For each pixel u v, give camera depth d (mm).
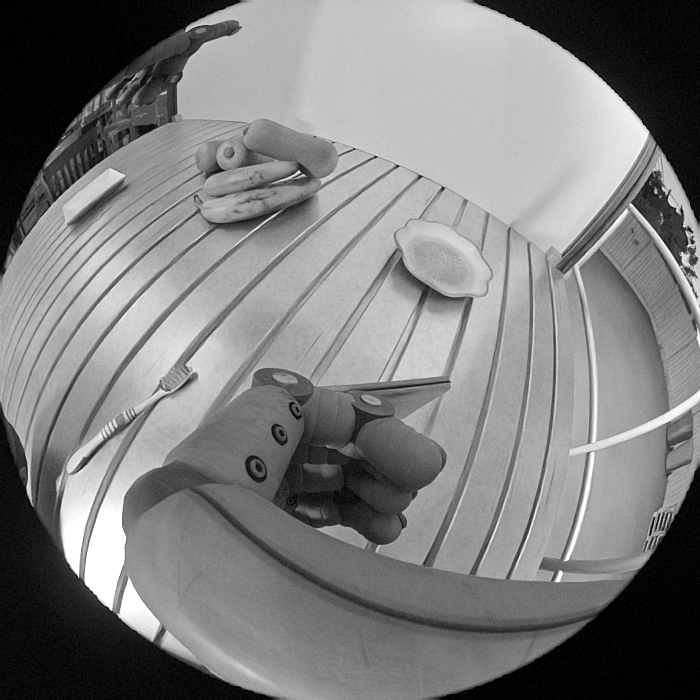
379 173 417
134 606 62
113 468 137
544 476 212
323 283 262
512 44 125
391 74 292
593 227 310
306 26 208
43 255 184
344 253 306
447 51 207
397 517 72
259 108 435
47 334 149
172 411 172
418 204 386
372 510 74
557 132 238
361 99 360
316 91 368
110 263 215
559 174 300
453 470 200
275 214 302
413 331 259
